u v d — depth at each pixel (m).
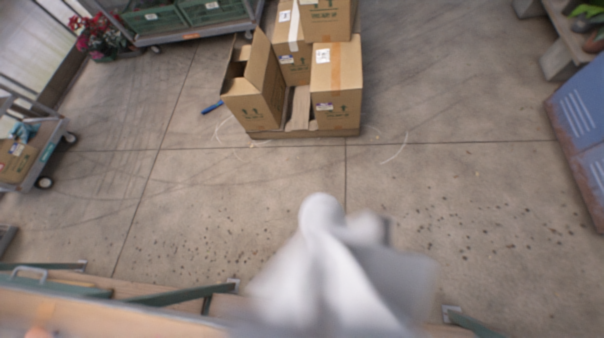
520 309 0.991
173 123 1.928
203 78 2.088
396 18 1.879
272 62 1.366
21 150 1.735
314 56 1.219
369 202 1.314
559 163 1.190
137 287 1.152
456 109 1.436
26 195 1.948
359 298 0.057
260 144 1.647
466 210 1.192
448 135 1.378
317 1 1.048
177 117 1.948
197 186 1.613
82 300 0.485
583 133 1.082
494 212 1.162
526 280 1.026
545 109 1.315
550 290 0.995
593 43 1.133
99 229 1.640
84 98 2.363
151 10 1.983
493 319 0.996
